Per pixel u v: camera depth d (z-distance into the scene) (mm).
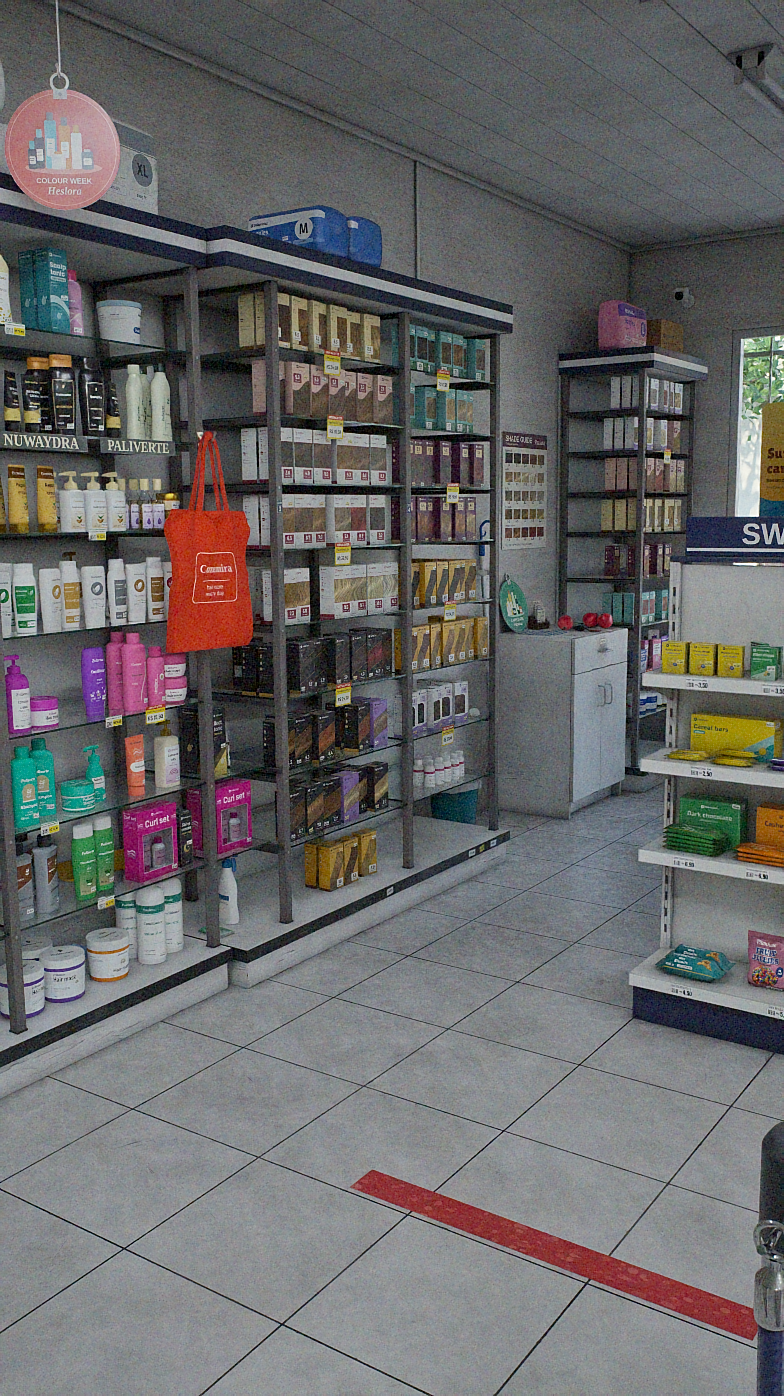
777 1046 3201
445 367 4441
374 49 3804
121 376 3702
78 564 3621
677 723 3464
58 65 2671
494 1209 2501
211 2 3443
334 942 4028
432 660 4531
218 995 3625
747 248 6356
